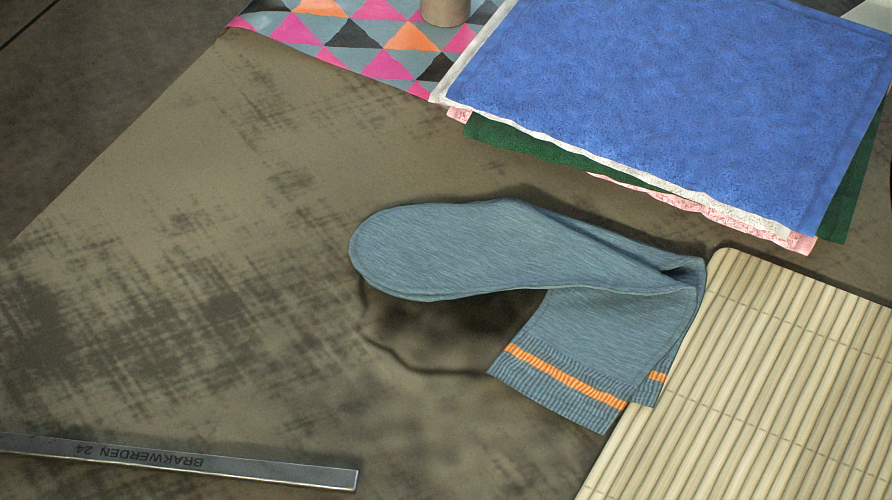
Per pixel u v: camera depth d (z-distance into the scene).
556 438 0.873
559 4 1.089
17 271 0.942
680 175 0.978
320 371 0.899
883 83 1.045
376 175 1.012
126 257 0.953
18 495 0.832
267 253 0.961
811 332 0.928
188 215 0.980
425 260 0.952
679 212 1.000
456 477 0.852
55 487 0.837
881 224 1.001
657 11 1.088
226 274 0.947
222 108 1.050
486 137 1.021
